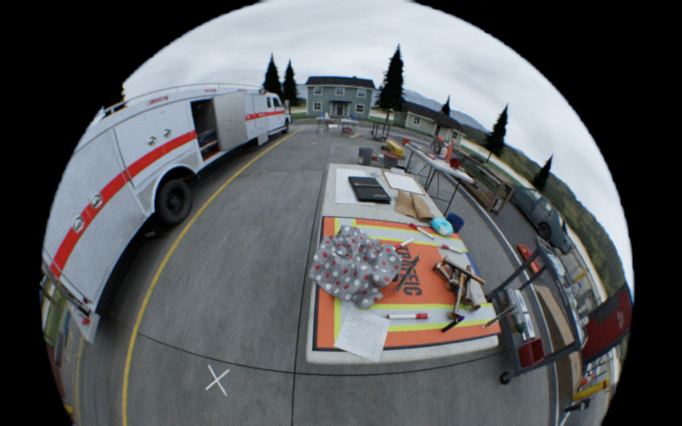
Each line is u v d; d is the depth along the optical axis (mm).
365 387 953
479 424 738
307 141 4294
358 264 401
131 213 775
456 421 788
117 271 1247
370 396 922
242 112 1728
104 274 540
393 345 372
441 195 2549
